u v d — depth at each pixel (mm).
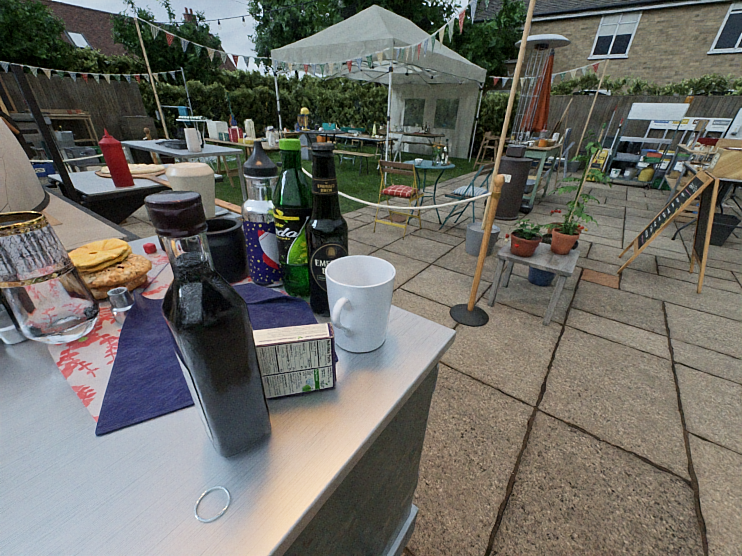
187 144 2822
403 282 2669
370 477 376
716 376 1809
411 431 463
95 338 402
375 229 3832
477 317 2191
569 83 8939
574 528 1112
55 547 215
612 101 8075
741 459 1363
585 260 3209
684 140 7597
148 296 493
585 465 1315
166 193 190
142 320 430
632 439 1430
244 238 533
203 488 251
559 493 1214
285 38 21223
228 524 230
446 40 12036
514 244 2130
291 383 324
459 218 4352
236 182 5836
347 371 368
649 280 2858
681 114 5911
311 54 5991
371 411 320
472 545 1059
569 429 1464
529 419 1510
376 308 361
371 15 6162
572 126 8740
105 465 264
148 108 10734
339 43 5568
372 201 4995
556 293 2057
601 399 1627
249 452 278
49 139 1162
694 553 1060
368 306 355
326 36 6356
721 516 1164
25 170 834
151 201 174
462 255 3219
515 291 2595
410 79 9462
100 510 235
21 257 329
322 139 12738
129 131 9862
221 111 12724
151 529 226
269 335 307
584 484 1247
